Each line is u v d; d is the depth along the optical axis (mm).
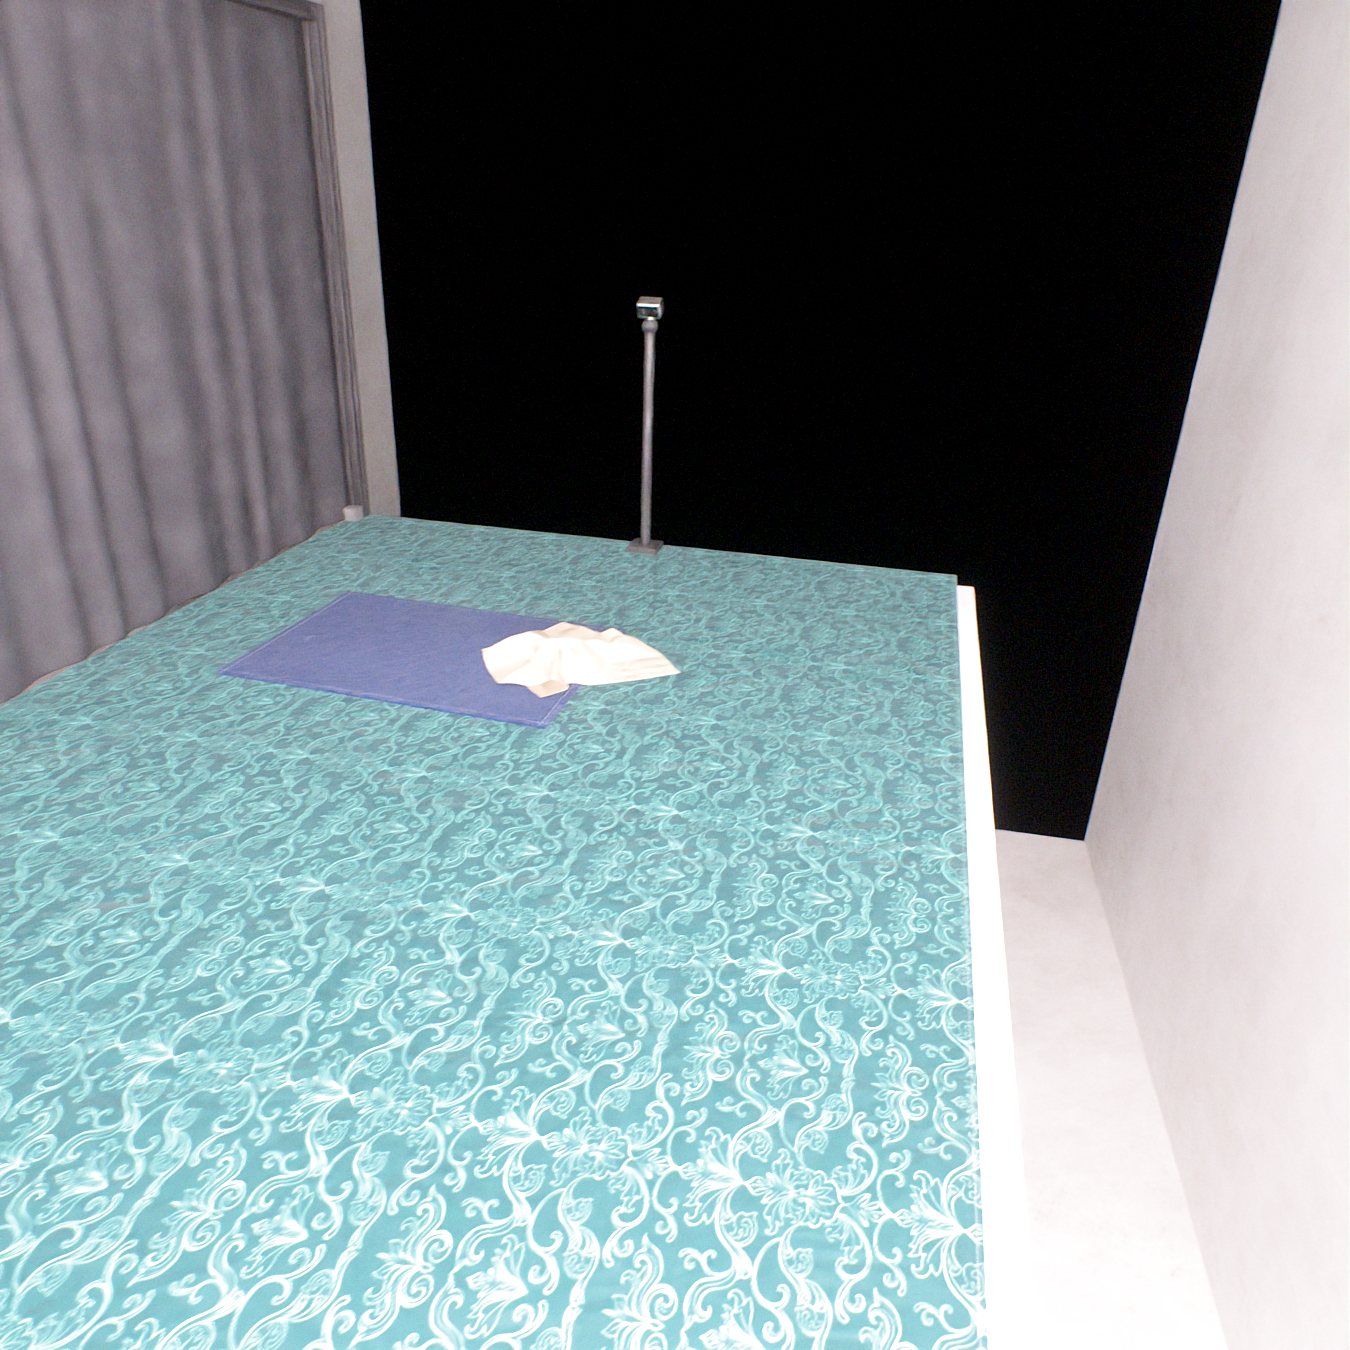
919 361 2315
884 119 2135
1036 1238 1671
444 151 2325
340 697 1443
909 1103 830
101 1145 767
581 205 2317
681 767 1301
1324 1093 1323
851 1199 748
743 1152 782
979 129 2110
